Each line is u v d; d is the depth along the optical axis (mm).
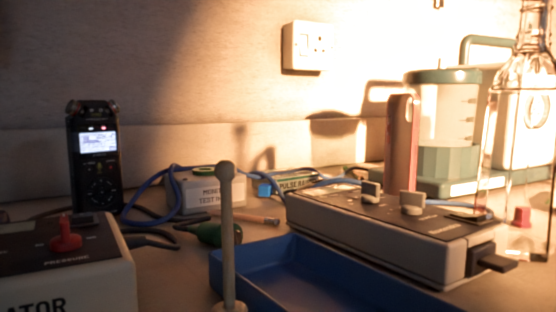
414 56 976
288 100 802
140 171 647
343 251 387
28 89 568
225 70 722
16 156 554
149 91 657
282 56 780
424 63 998
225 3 704
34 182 570
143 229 435
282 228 454
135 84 644
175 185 496
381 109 942
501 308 283
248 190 637
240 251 325
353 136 879
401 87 967
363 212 371
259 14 742
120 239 281
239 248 324
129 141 631
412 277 320
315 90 833
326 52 785
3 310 216
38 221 314
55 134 576
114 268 241
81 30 593
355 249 371
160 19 650
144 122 659
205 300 293
